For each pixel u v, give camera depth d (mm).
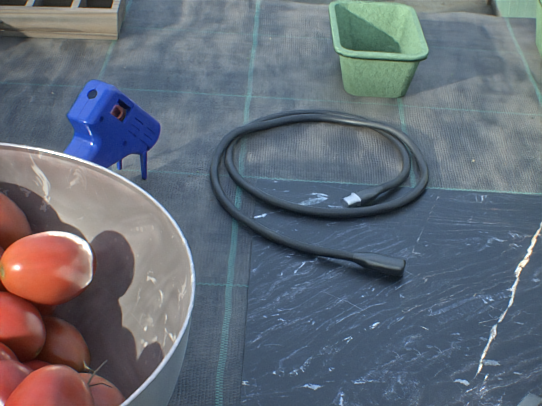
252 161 895
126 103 794
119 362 627
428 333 715
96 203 646
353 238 805
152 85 1001
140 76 1015
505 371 687
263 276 753
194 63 1051
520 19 1229
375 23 1098
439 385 670
